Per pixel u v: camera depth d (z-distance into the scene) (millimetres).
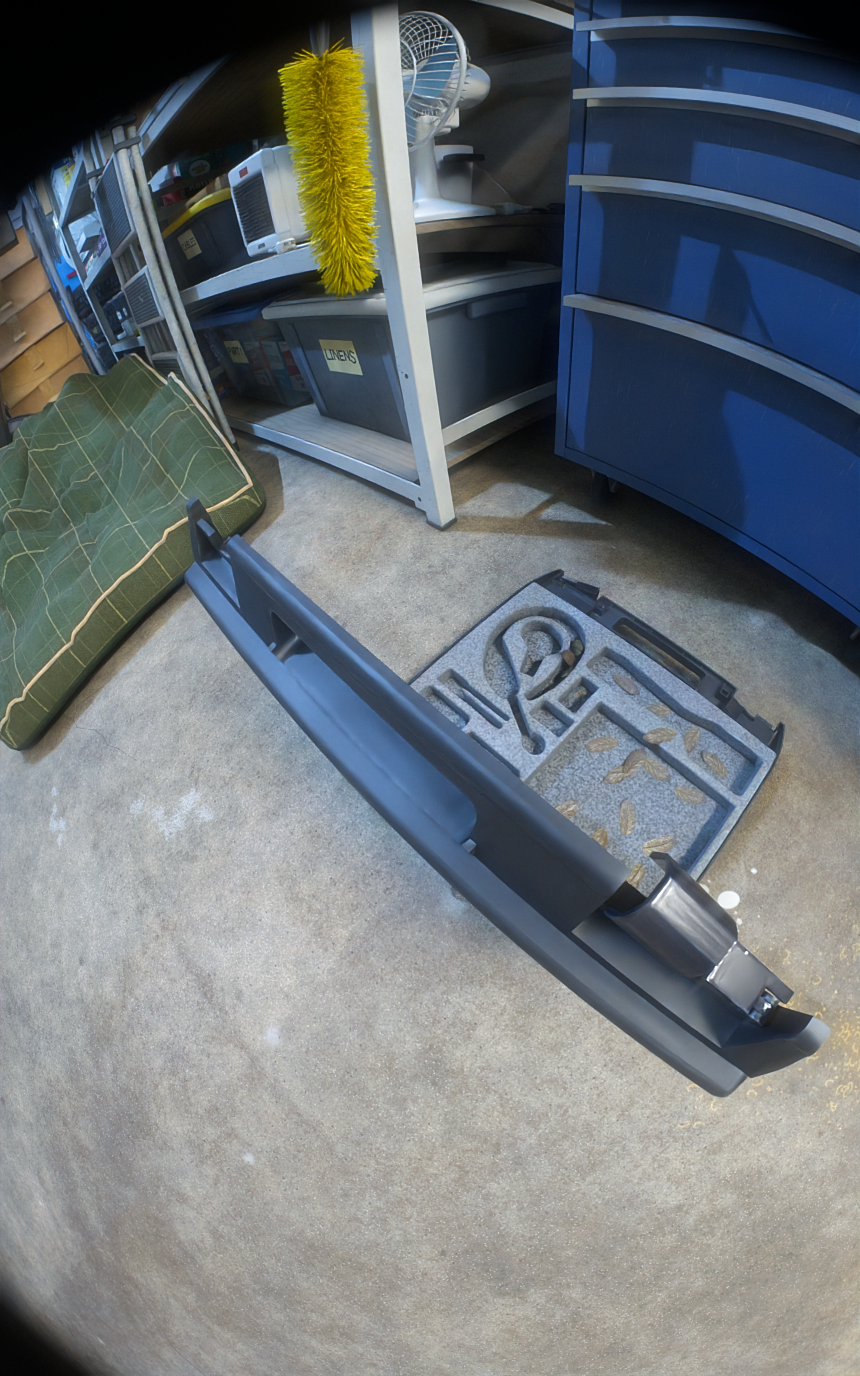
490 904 163
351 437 774
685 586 702
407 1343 244
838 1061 421
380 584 693
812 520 466
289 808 543
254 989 449
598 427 563
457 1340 254
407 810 175
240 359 765
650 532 754
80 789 538
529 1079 427
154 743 575
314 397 774
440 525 734
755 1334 238
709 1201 355
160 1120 353
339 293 308
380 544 733
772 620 682
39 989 393
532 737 566
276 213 305
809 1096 406
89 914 459
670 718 589
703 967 118
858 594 494
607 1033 449
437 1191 364
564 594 643
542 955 156
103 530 622
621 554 727
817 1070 419
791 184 146
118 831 515
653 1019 146
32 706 507
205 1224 292
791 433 395
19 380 488
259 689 613
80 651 558
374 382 633
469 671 579
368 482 817
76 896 467
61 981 408
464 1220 348
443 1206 355
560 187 470
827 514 444
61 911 453
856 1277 261
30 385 542
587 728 581
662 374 433
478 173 480
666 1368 221
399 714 143
